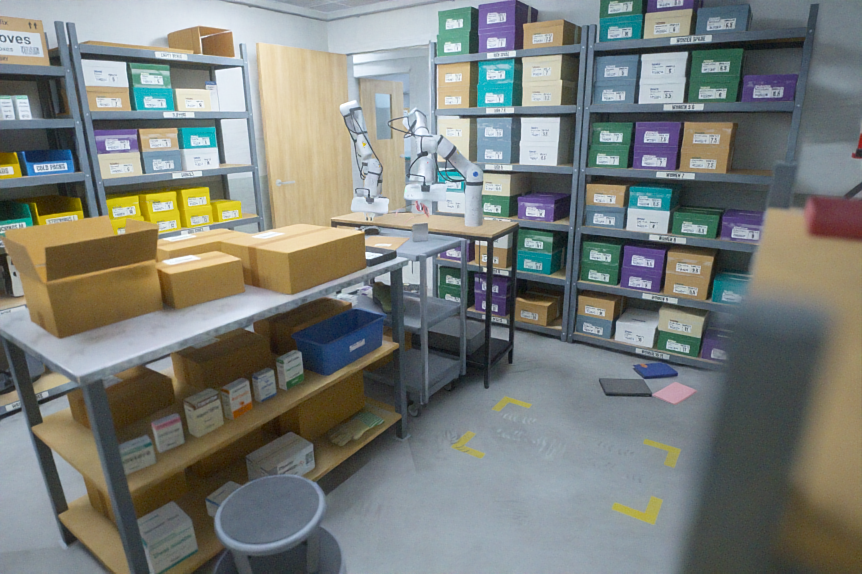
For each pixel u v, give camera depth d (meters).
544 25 3.040
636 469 2.182
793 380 0.169
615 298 3.295
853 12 2.532
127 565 1.539
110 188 3.240
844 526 0.182
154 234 1.489
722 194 3.099
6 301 2.623
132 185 3.352
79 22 2.933
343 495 2.051
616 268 3.180
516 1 3.116
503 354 3.018
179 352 1.907
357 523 1.903
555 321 3.637
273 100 3.922
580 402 2.724
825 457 0.222
